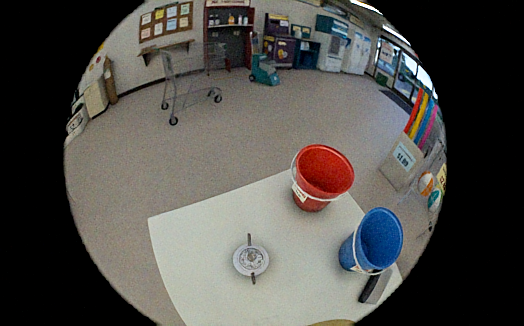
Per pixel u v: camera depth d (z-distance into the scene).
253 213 0.505
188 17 2.301
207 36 2.606
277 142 1.870
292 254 0.418
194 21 2.456
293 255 0.416
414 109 1.008
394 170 1.449
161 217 0.461
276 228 0.474
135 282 0.718
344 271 0.368
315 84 3.310
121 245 0.907
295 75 3.594
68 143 1.623
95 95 1.903
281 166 1.632
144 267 0.846
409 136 1.172
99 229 0.917
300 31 3.367
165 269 0.349
